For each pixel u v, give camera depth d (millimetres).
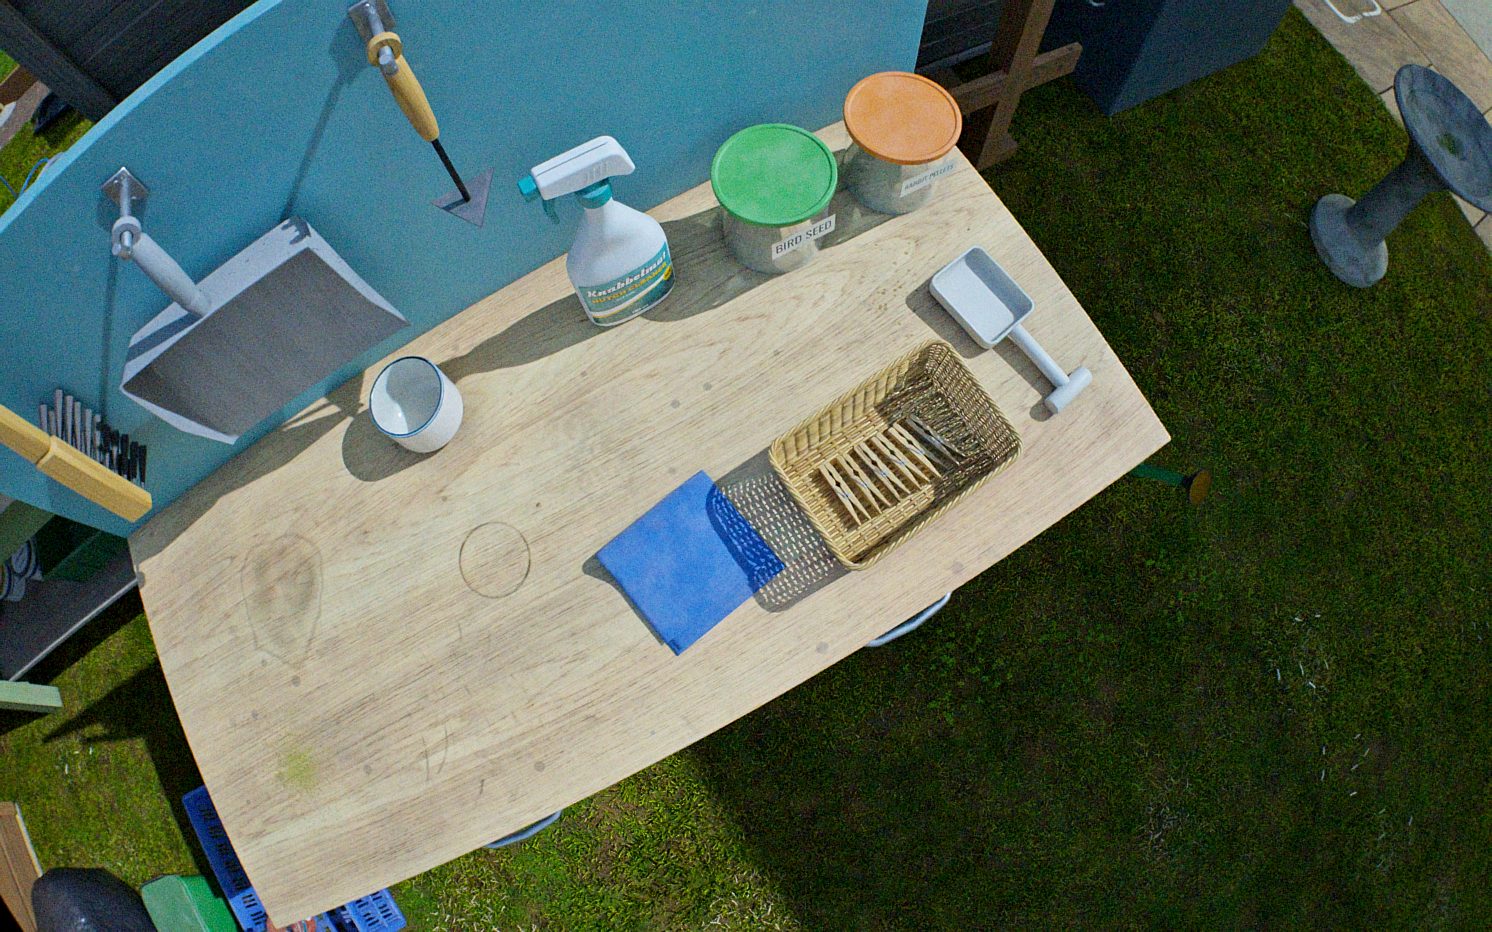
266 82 467
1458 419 1765
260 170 533
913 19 840
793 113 901
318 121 533
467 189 668
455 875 1449
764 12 717
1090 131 1999
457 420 826
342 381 856
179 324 535
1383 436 1748
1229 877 1433
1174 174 1967
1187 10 1639
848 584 801
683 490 809
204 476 821
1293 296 1864
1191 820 1480
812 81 862
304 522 813
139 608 1594
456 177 628
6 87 2118
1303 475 1718
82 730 1476
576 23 609
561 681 770
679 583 795
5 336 441
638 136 794
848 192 934
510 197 766
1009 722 1563
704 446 843
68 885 1095
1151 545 1671
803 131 818
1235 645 1600
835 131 962
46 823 1366
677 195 931
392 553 805
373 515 817
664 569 799
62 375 530
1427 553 1645
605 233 728
